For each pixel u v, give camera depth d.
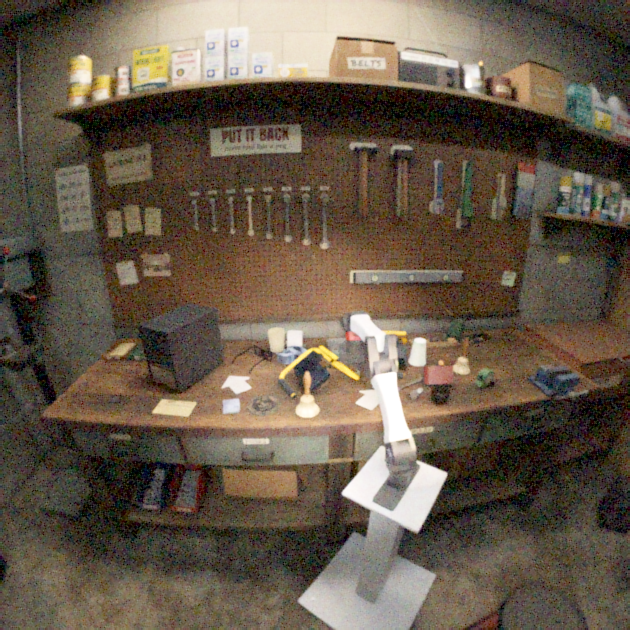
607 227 1.532
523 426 1.105
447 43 1.158
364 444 1.077
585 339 1.452
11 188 1.237
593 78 1.196
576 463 1.663
